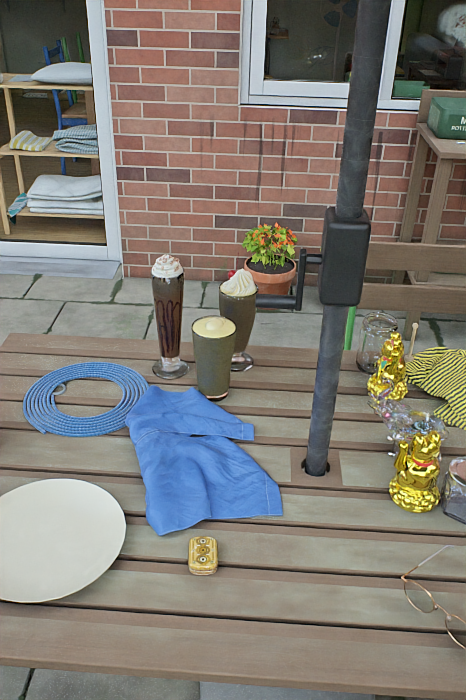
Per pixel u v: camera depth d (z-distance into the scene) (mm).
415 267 1796
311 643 842
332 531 1006
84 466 1119
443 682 800
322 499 1064
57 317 3045
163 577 926
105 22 2731
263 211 3144
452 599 904
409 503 1035
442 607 892
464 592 914
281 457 1149
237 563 951
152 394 1268
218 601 894
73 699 1498
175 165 3049
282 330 2963
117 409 1257
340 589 915
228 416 1216
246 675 804
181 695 1512
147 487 1037
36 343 1457
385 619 875
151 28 2732
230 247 3260
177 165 3048
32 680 1534
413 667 816
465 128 2565
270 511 1031
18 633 845
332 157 2979
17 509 1020
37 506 1030
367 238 858
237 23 2700
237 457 1127
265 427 1220
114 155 3050
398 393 1286
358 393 1321
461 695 795
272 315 3081
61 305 3121
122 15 2712
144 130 2969
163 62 2803
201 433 1178
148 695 1510
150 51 2782
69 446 1162
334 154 2971
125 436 1197
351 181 833
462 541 993
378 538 995
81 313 3059
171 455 1102
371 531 1017
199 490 1047
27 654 820
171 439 1141
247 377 1360
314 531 1005
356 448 1176
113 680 1539
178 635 848
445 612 844
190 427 1183
